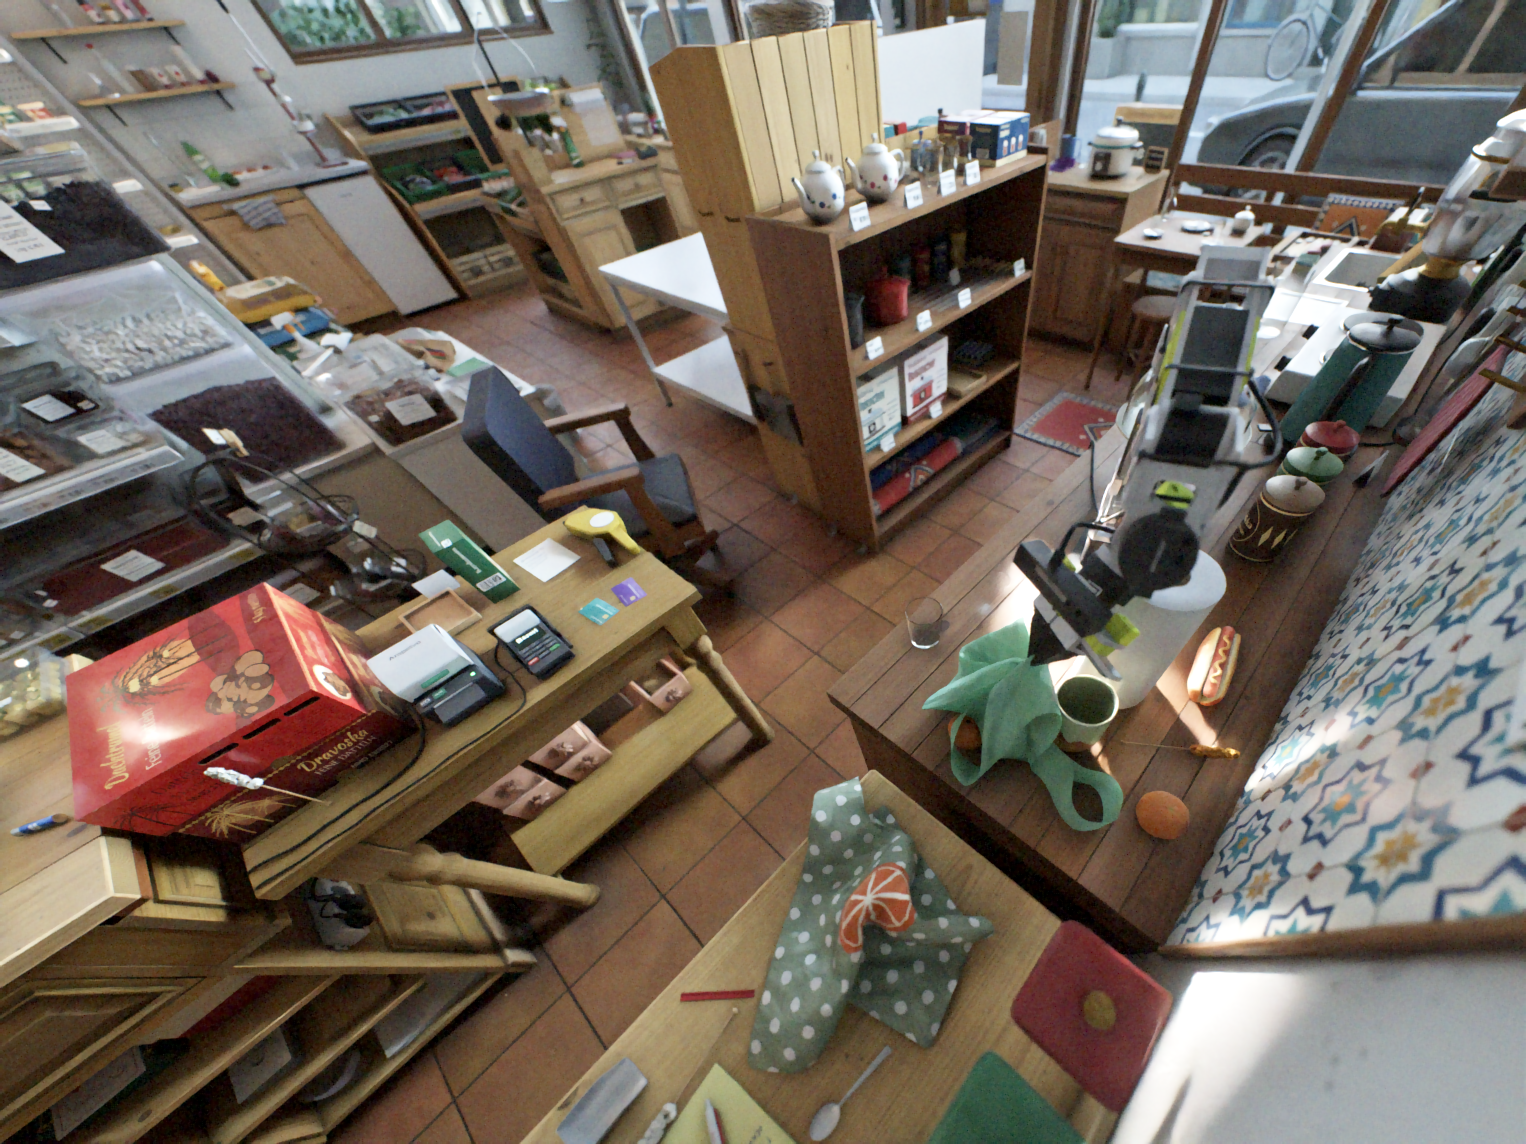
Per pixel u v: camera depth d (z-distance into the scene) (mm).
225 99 3425
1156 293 2864
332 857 795
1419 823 301
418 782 840
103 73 3103
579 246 3267
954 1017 516
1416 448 733
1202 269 458
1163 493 447
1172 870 587
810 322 1517
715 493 2583
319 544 1662
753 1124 473
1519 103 2007
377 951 1016
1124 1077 361
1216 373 420
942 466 2368
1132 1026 378
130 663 793
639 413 3114
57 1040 664
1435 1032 221
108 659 800
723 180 1424
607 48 4649
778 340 1673
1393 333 853
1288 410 1026
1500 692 309
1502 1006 203
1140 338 3080
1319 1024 285
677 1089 494
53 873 637
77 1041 682
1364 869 319
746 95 1267
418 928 1142
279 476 1734
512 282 4616
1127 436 932
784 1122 476
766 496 2544
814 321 1503
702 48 1194
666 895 1453
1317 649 732
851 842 595
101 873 634
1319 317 1398
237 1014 901
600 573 1118
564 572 1127
